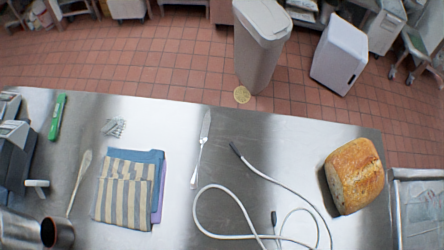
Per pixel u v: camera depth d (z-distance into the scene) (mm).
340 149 536
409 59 1985
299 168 576
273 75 1816
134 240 482
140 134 597
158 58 1846
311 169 576
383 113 1730
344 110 1715
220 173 564
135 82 1738
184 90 1720
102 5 1964
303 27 2097
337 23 1463
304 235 504
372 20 1642
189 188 545
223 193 544
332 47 1443
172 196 534
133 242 480
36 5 1846
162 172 545
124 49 1888
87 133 589
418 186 553
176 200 531
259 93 1736
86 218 489
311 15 1826
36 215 466
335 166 511
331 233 499
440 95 1927
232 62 1851
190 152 584
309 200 535
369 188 461
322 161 586
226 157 582
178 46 1907
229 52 1895
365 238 493
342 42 1388
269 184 557
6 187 396
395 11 1623
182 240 492
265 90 1750
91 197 514
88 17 2106
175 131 606
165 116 623
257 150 593
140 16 1900
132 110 627
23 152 489
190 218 515
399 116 1730
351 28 1462
